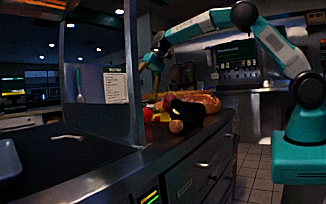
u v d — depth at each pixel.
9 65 4.999
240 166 1.805
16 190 0.161
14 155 0.247
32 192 0.167
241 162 1.902
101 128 0.517
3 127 1.177
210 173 0.573
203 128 0.518
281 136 0.522
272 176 0.373
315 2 2.206
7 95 1.394
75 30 3.595
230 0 2.974
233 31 3.175
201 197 0.507
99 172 0.258
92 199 0.191
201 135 0.495
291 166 0.341
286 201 0.454
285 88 2.050
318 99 0.394
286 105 2.654
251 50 2.474
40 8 0.539
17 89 1.516
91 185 0.214
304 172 0.322
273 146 0.465
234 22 0.526
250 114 2.384
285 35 2.443
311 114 0.404
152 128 0.572
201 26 0.613
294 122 0.445
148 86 3.442
